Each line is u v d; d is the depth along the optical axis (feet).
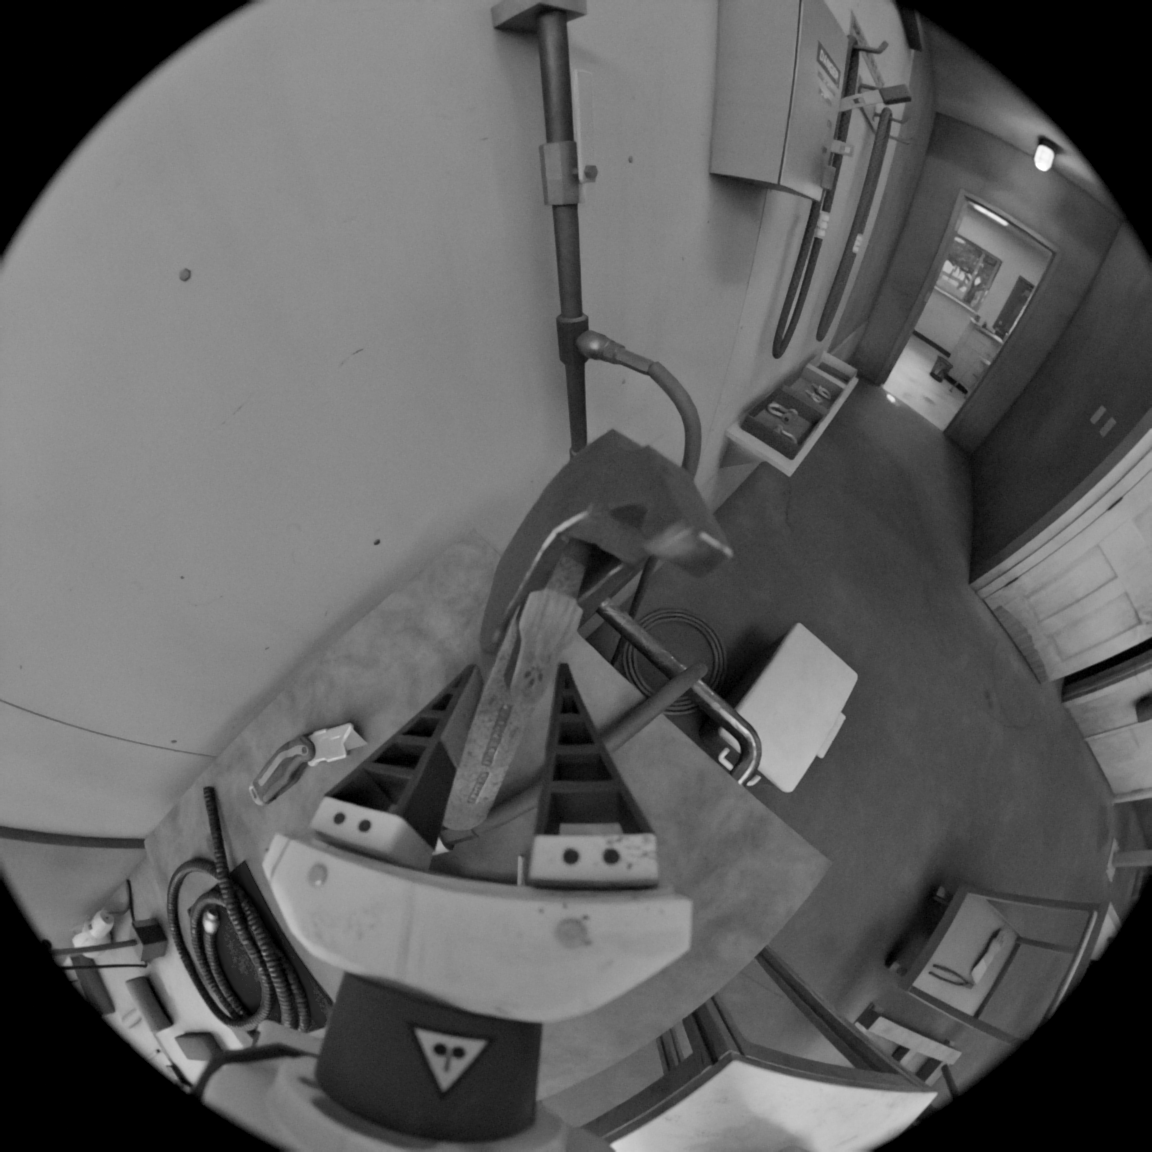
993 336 5.570
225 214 0.226
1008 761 2.430
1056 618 2.400
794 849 0.621
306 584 0.972
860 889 2.256
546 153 0.459
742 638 4.126
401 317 0.686
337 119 0.216
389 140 0.319
